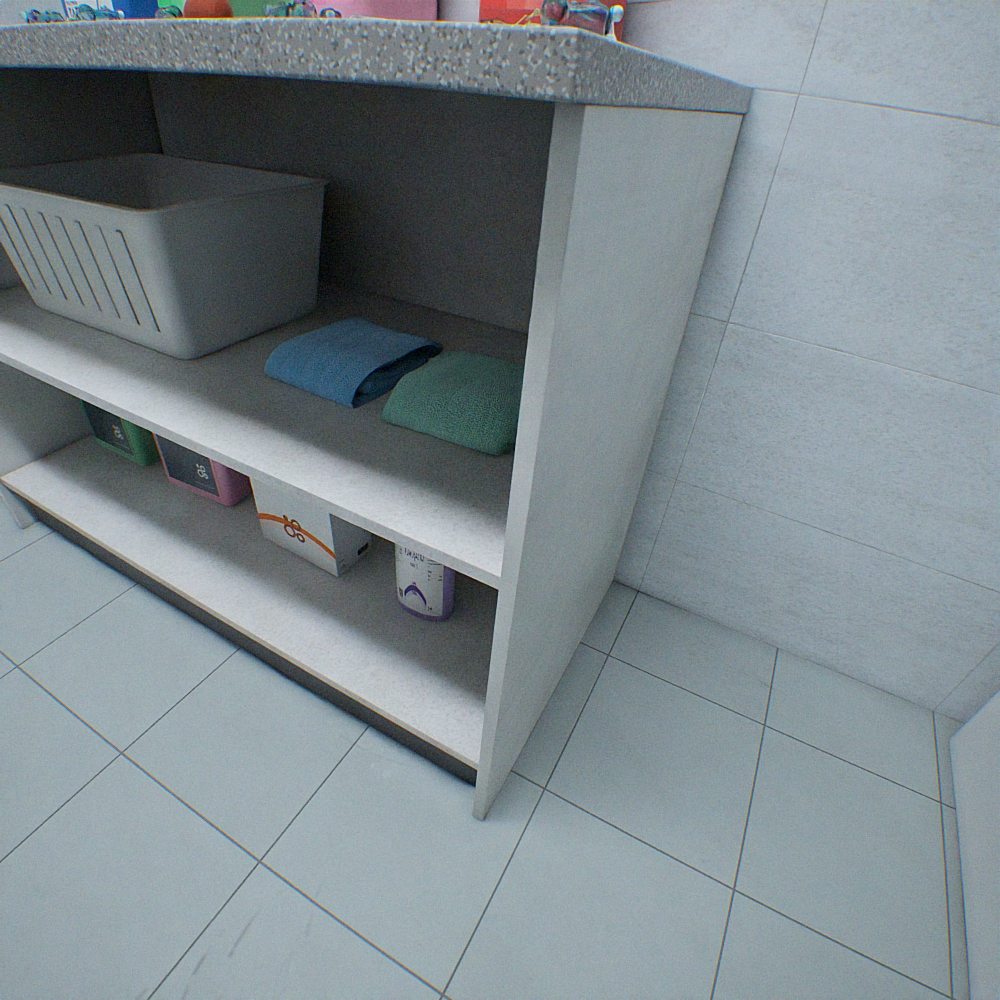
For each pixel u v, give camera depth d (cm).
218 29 32.6
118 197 103.6
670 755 92.6
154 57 35.8
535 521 48.4
